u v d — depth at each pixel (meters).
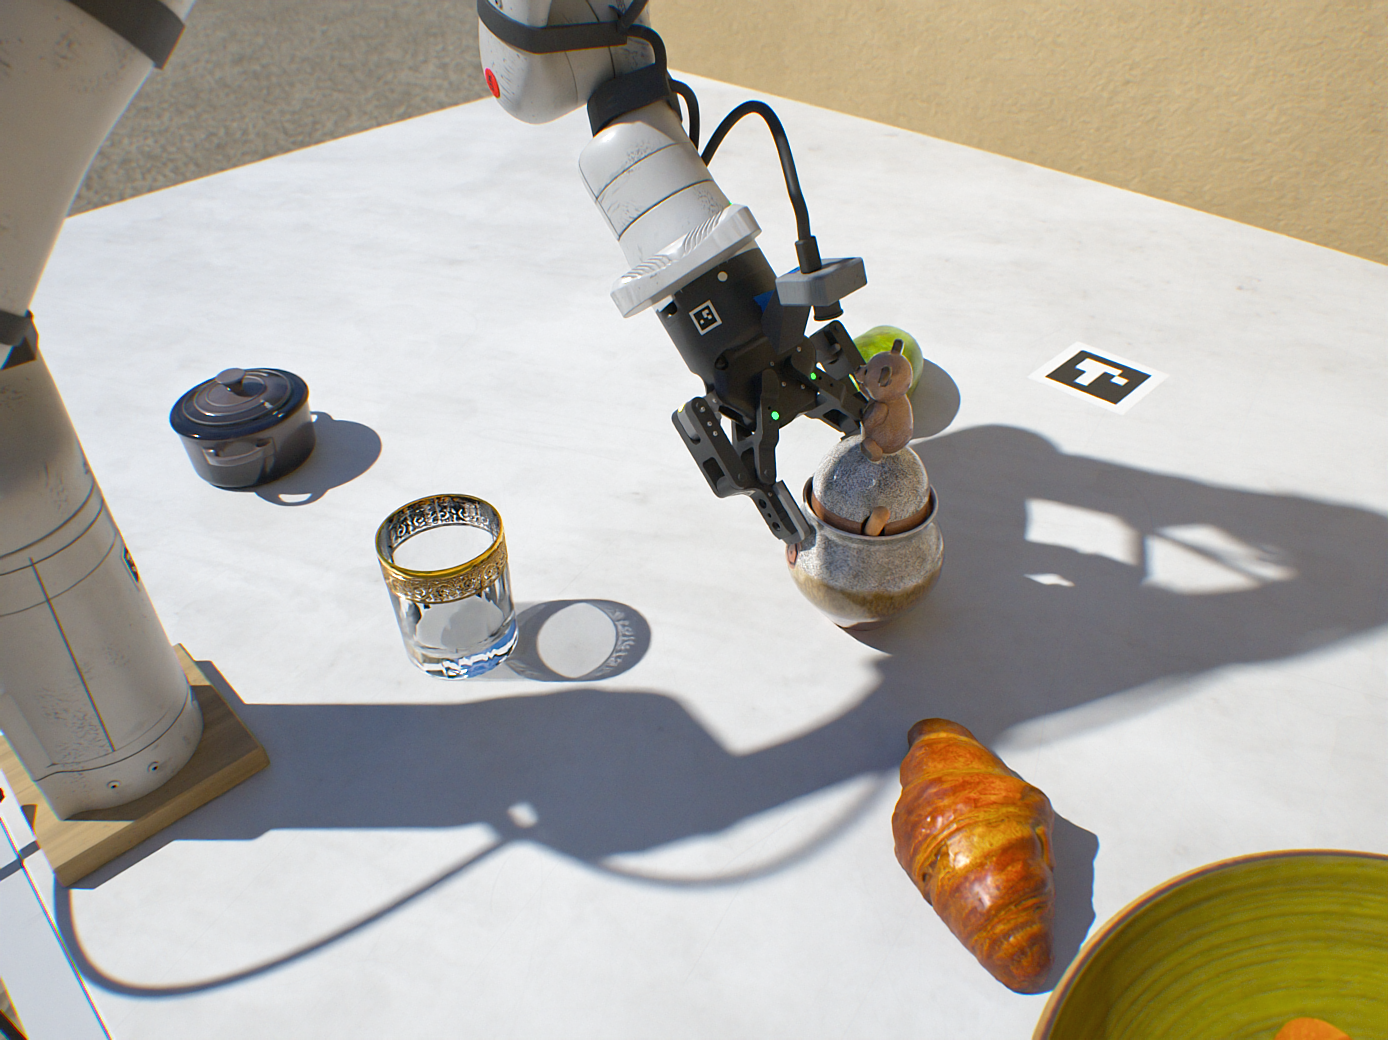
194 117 4.475
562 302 1.049
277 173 1.388
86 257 1.185
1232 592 0.685
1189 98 1.391
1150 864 0.525
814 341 0.663
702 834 0.549
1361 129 1.258
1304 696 0.611
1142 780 0.567
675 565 0.722
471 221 1.227
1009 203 1.233
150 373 0.959
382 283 1.098
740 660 0.649
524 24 0.571
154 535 0.764
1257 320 0.988
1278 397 0.877
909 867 0.510
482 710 0.621
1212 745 0.584
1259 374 0.908
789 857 0.536
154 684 0.538
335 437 0.862
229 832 0.555
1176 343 0.955
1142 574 0.702
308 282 1.106
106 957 0.497
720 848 0.541
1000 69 1.569
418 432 0.865
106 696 0.512
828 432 0.849
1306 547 0.720
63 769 0.526
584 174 0.622
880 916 0.508
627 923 0.509
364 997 0.480
